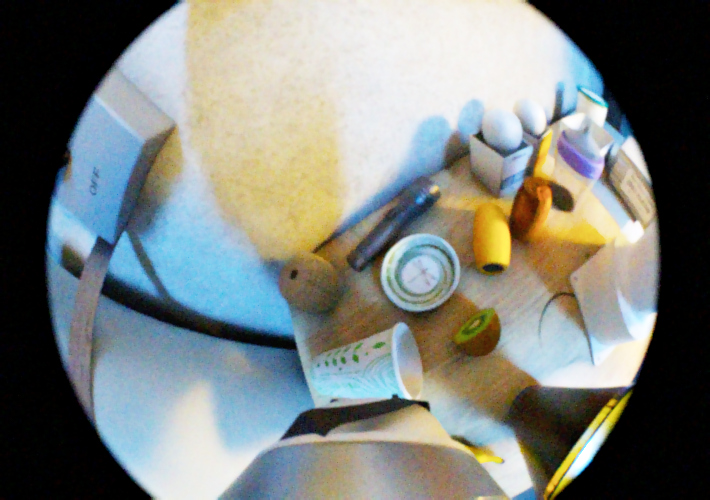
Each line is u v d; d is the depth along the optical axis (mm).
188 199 172
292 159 201
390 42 112
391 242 273
